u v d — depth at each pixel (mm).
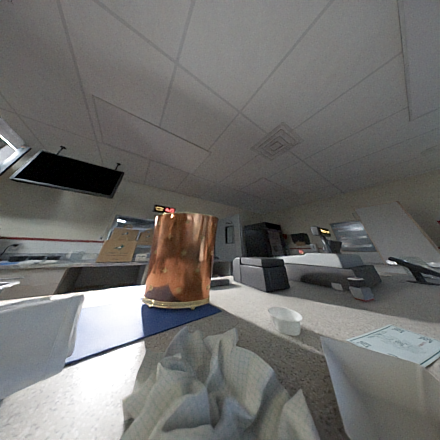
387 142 1464
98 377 143
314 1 651
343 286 489
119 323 243
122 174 1856
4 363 111
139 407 104
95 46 810
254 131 1362
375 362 144
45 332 139
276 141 1477
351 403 109
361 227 2367
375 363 143
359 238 2345
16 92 1059
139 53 835
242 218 3706
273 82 965
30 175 1338
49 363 119
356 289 403
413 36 744
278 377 147
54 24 733
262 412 108
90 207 1913
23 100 1116
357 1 649
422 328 250
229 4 663
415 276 669
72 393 126
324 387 137
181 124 1301
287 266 673
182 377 108
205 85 990
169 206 2615
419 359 175
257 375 121
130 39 780
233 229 2474
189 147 1578
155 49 817
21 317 145
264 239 2870
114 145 1570
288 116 1204
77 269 1422
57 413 111
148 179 2335
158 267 336
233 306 333
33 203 1619
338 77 931
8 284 313
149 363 151
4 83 1002
